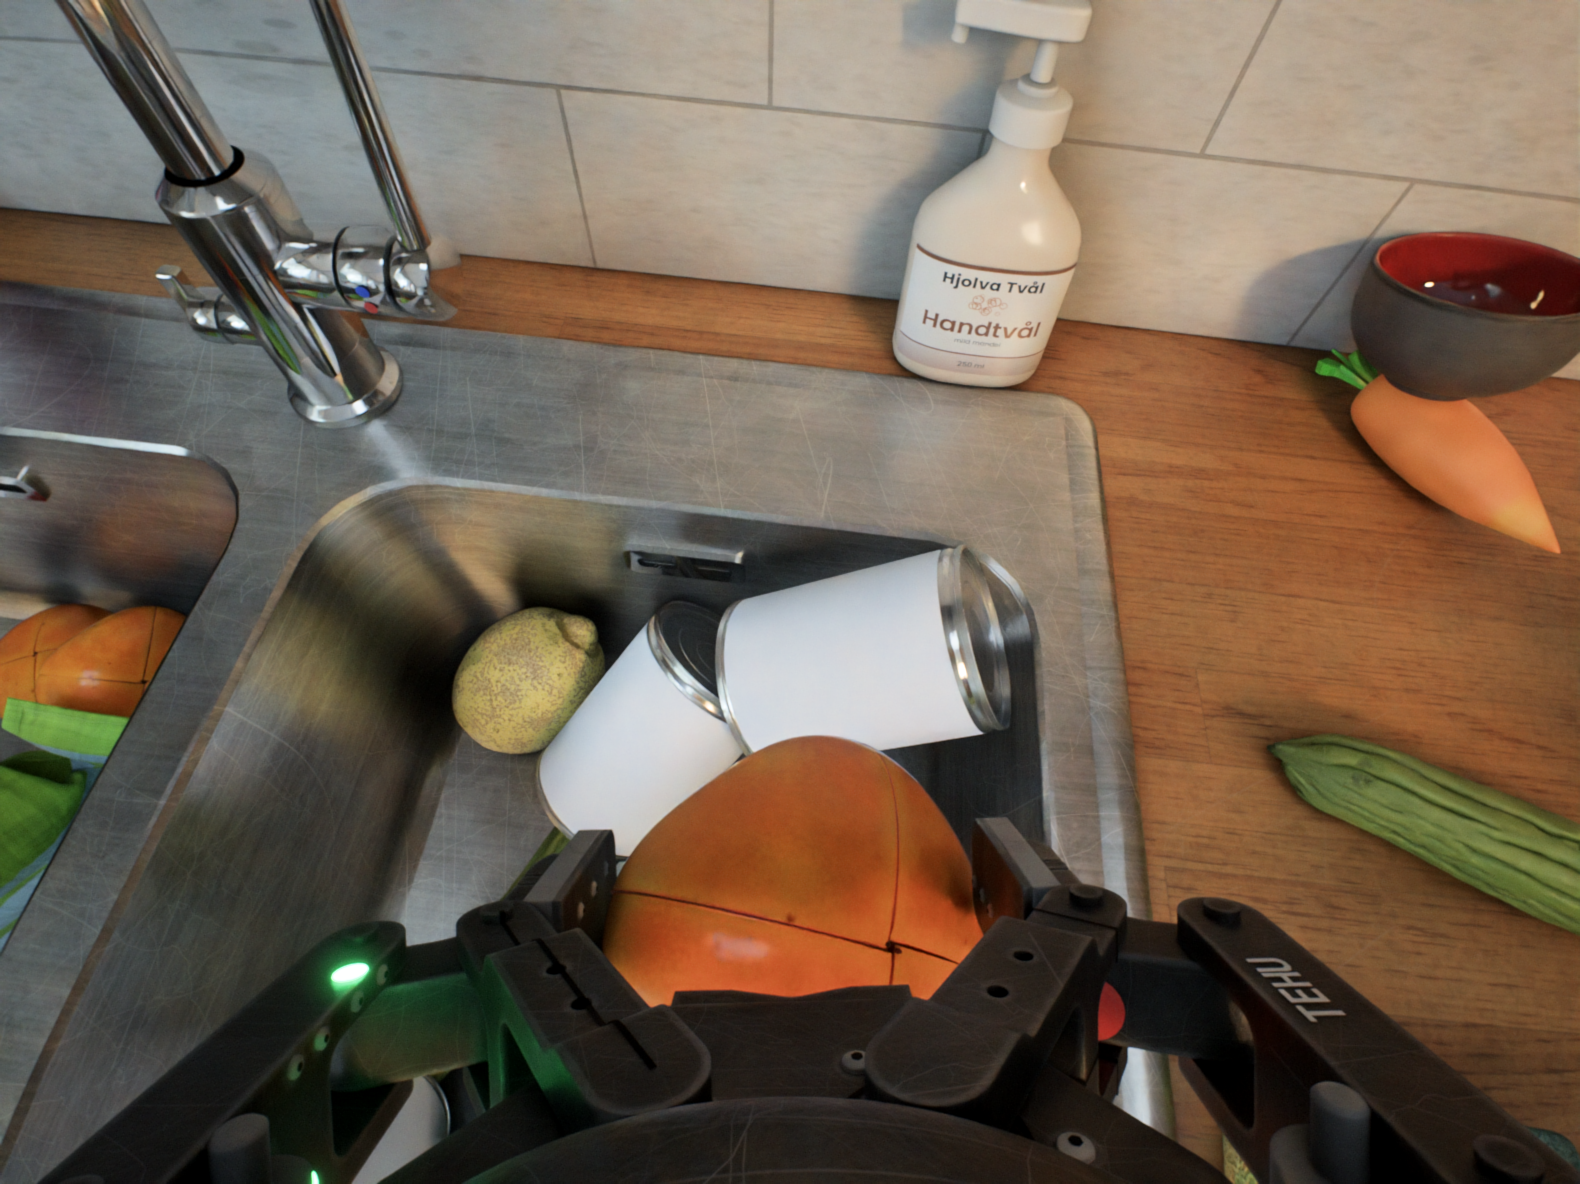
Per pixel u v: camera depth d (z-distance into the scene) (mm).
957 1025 75
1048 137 302
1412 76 307
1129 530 360
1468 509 351
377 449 361
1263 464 384
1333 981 92
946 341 373
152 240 432
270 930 329
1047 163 319
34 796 399
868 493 361
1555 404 416
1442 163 334
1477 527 370
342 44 233
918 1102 64
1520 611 347
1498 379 320
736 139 361
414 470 356
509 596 434
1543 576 357
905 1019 76
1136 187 360
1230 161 344
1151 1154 68
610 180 386
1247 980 93
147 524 412
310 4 224
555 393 383
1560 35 288
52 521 421
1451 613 345
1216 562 353
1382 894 281
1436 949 272
